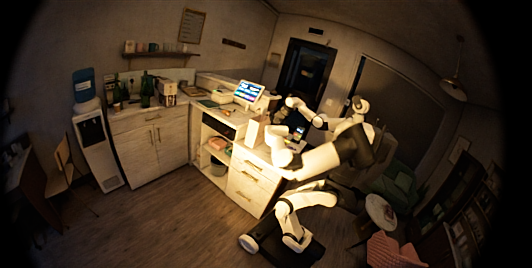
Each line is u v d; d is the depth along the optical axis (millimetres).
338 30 1878
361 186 538
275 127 739
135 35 869
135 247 727
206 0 1209
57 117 459
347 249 1094
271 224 1160
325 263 985
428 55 791
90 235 536
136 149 1036
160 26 1026
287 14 2268
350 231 1345
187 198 1370
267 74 3029
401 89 1571
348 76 2106
